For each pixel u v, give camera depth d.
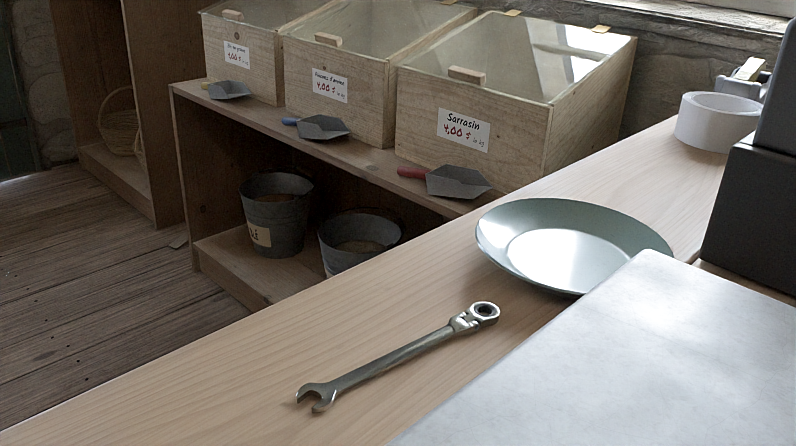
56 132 2.821
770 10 1.270
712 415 0.199
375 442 0.310
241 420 0.319
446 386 0.349
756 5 1.286
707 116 0.707
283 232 1.929
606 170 0.650
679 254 0.495
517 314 0.413
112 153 2.732
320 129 1.381
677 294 0.264
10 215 2.427
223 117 1.972
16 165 2.730
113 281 2.042
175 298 1.971
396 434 0.315
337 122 1.441
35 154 2.773
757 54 1.093
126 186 2.522
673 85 1.215
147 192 2.387
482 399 0.203
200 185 2.001
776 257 0.437
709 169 0.666
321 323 0.396
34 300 1.924
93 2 2.609
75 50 2.627
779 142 0.423
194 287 2.031
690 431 0.193
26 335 1.771
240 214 2.161
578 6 1.308
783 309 0.256
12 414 1.496
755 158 0.427
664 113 1.243
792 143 0.417
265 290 1.824
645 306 0.255
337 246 1.794
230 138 2.020
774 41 1.059
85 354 1.712
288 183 2.068
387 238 1.801
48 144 2.803
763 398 0.207
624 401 0.204
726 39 1.116
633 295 0.262
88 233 2.323
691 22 1.160
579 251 0.482
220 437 0.308
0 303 1.902
